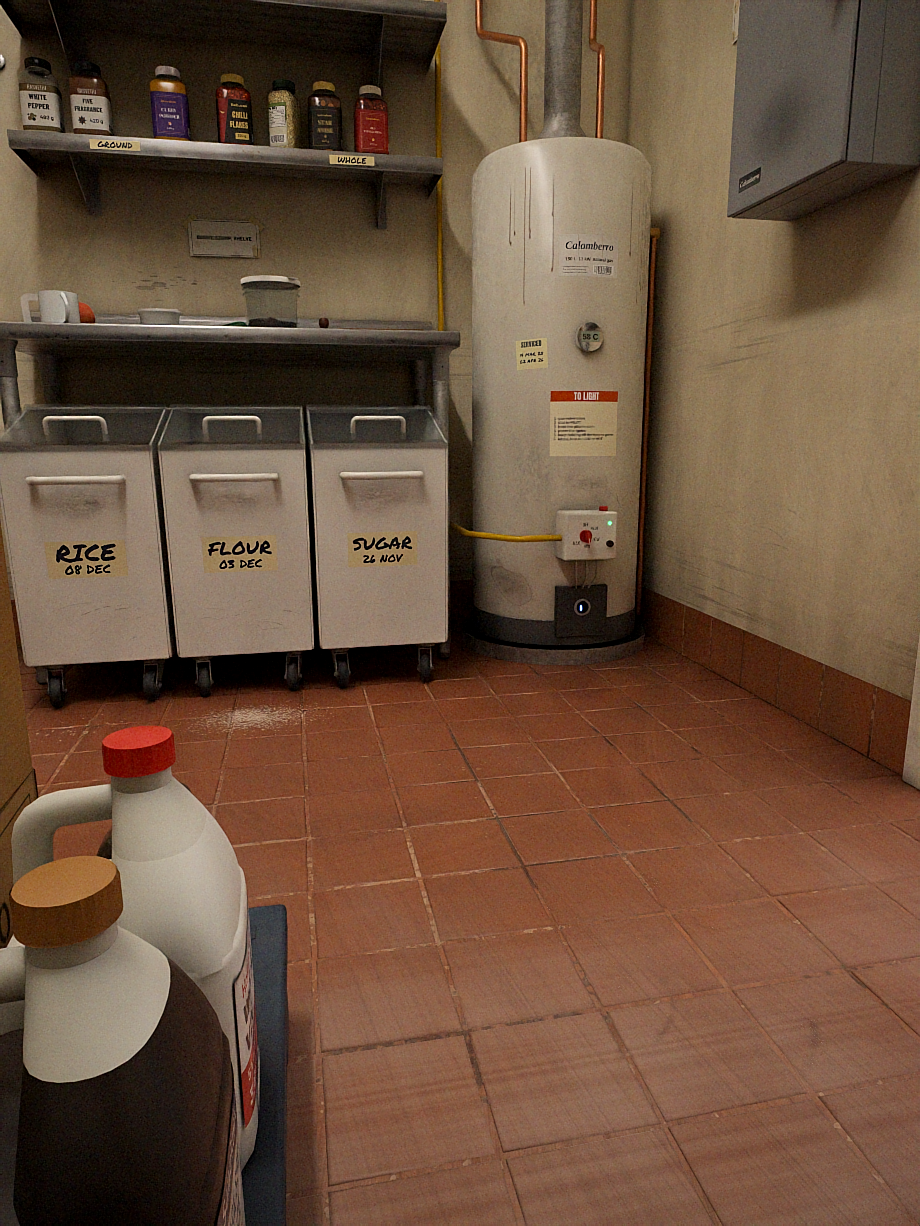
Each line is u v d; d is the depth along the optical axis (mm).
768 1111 759
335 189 2380
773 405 1834
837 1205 666
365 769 1545
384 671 2189
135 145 2041
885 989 924
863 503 1560
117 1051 341
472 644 2386
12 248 2239
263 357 2359
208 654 1934
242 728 1766
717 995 917
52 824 521
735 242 1953
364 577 1966
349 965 971
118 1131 330
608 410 2146
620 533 2252
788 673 1829
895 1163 705
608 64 2468
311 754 1619
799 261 1716
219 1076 408
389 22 2142
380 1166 705
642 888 1134
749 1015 887
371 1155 715
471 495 2659
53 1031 337
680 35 2165
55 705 1888
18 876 524
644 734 1717
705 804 1390
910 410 1430
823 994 918
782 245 1771
